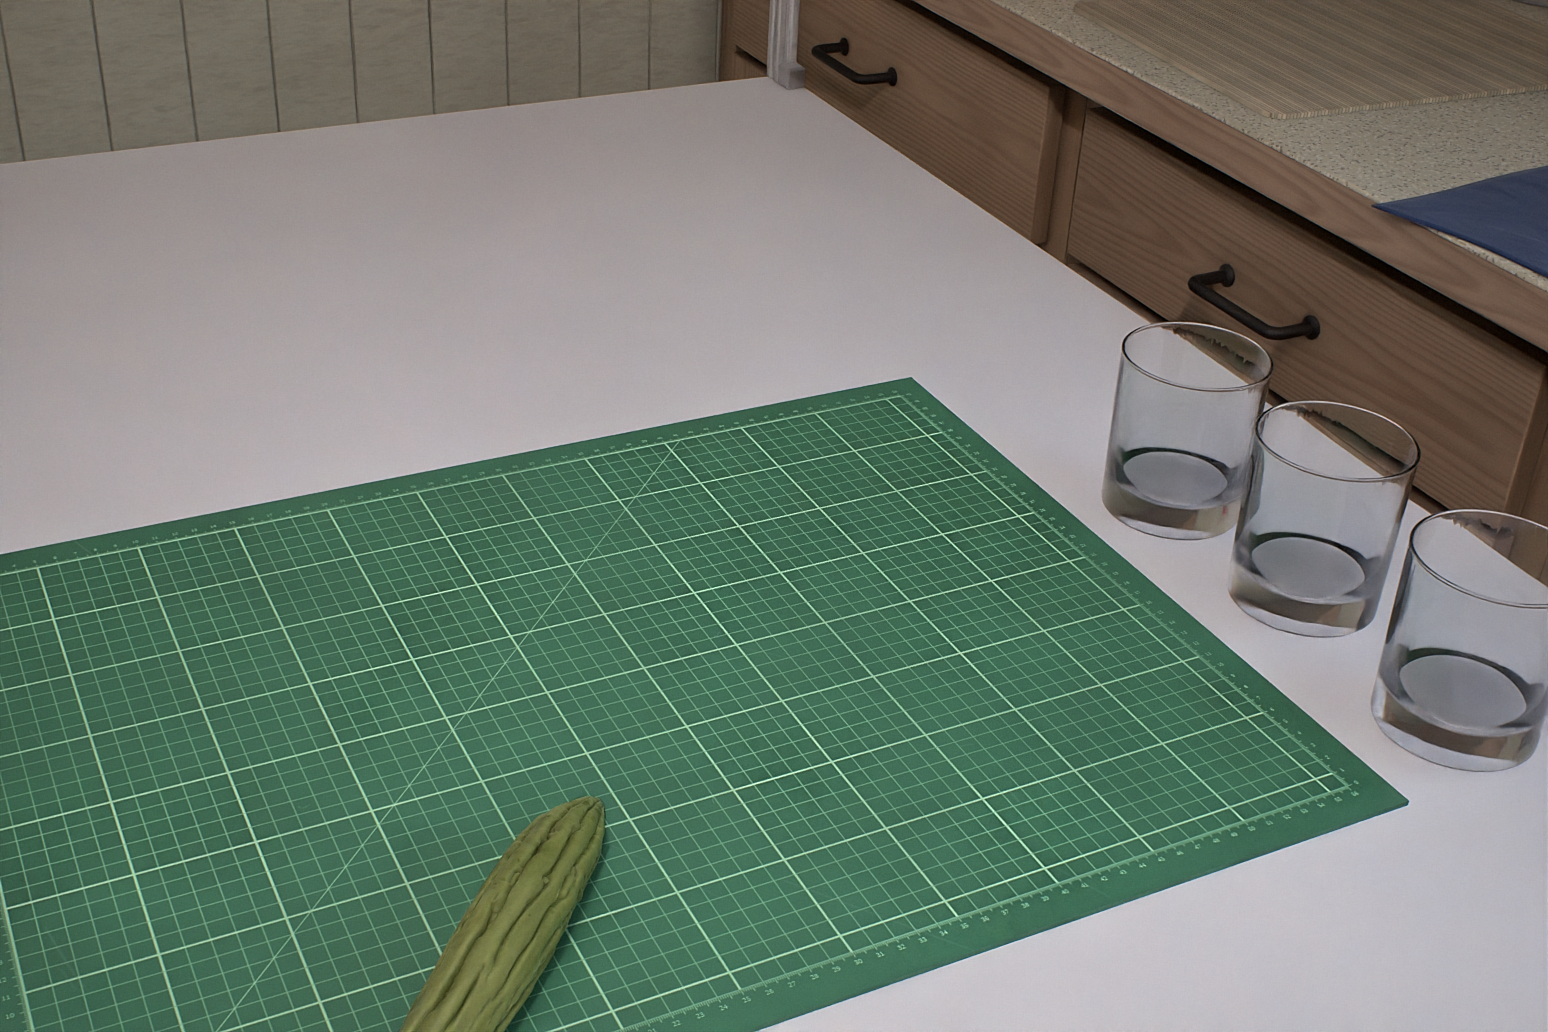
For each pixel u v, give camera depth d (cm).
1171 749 88.2
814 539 102.3
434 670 90.5
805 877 79.5
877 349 123.2
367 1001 72.3
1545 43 154.0
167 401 112.3
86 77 187.2
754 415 114.0
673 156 151.0
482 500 104.0
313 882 77.7
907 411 115.5
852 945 76.2
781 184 147.1
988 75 165.6
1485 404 121.8
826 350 122.7
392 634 92.8
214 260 129.7
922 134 177.5
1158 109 141.4
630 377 118.0
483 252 133.1
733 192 145.1
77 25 184.4
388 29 198.9
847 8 185.4
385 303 125.3
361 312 123.9
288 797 82.1
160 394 113.0
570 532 101.7
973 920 77.8
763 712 89.0
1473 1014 75.1
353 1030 71.0
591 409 114.2
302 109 198.8
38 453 106.4
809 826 82.2
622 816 82.2
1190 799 85.2
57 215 134.8
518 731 86.8
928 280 133.0
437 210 139.1
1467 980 76.7
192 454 107.2
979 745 87.7
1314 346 135.1
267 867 78.3
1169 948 77.4
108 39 186.4
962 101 170.2
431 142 150.9
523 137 152.9
